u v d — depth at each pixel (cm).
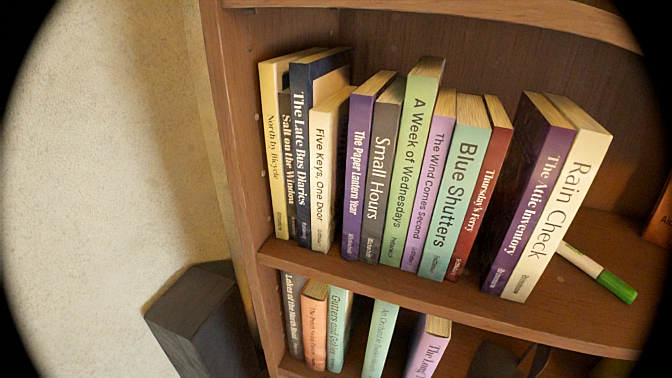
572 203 23.1
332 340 45.3
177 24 55.1
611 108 37.4
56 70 36.4
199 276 69.5
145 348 64.4
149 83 52.8
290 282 41.2
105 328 53.3
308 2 19.3
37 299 39.4
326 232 33.8
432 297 30.8
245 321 75.7
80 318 47.7
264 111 28.8
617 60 34.0
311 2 19.2
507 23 37.3
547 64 38.0
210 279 68.9
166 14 52.0
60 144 39.9
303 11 33.7
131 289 58.3
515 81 40.7
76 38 37.9
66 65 37.7
